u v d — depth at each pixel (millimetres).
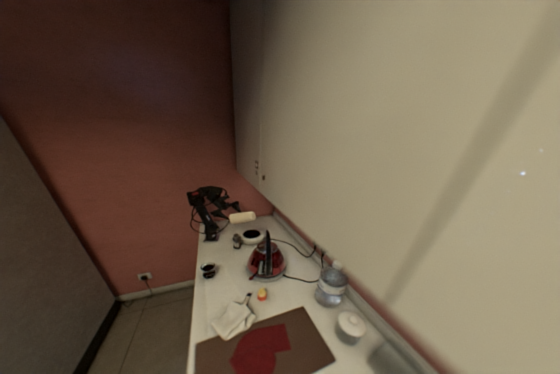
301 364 497
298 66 313
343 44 212
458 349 140
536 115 95
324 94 256
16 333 671
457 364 142
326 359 511
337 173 249
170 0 778
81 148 905
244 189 1341
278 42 376
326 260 872
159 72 874
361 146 205
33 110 788
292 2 307
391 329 561
